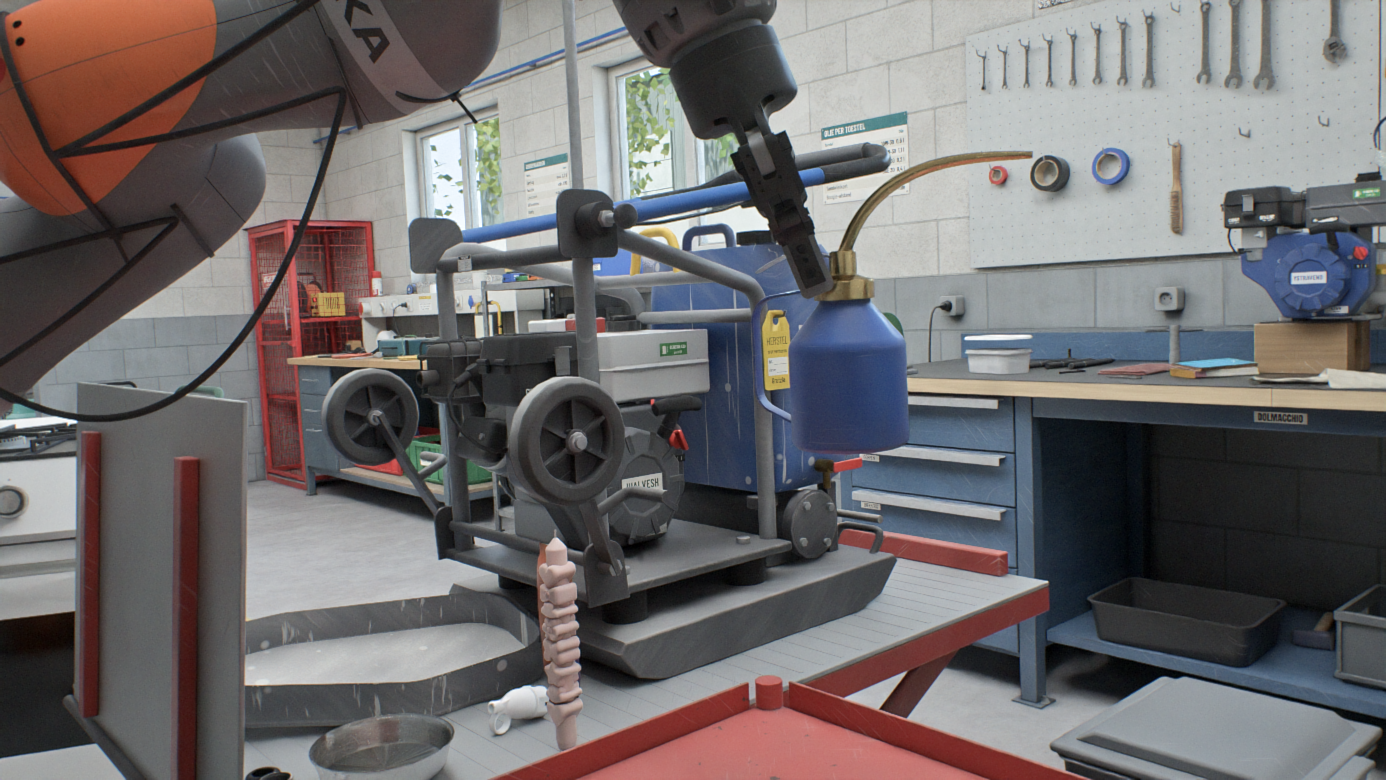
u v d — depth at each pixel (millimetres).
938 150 3796
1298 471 2988
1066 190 3417
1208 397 2423
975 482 2965
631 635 1367
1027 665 2893
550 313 5667
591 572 1331
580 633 1406
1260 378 2400
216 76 640
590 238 1310
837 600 1609
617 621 1415
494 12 671
